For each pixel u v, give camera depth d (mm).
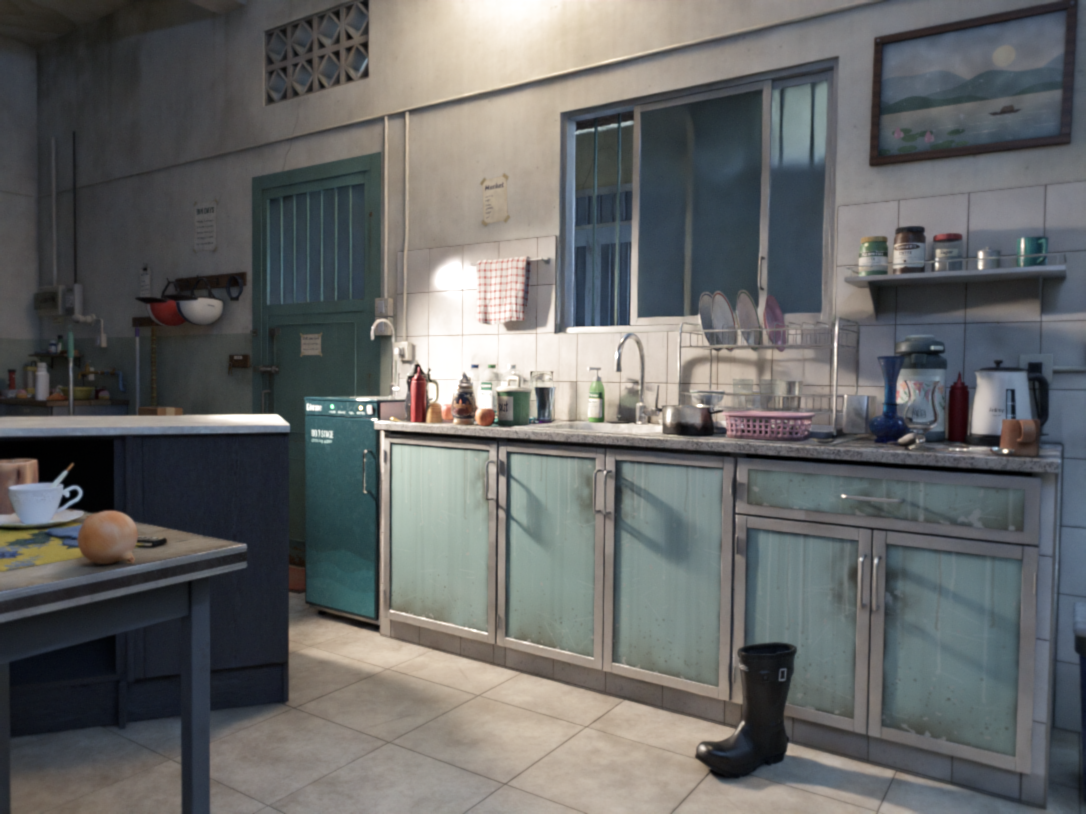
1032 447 1948
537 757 2152
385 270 3826
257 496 2412
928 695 2037
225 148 4505
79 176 5384
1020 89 2383
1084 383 2313
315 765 2094
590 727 2340
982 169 2450
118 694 2317
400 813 1870
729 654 2323
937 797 1970
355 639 3090
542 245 3334
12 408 4973
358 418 3184
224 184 4518
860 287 2641
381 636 3129
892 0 2579
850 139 2660
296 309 4209
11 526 1348
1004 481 1929
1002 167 2421
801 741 2233
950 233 2385
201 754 1266
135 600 1175
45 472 2702
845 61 2663
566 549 2629
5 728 1658
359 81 3911
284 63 4228
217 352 4591
